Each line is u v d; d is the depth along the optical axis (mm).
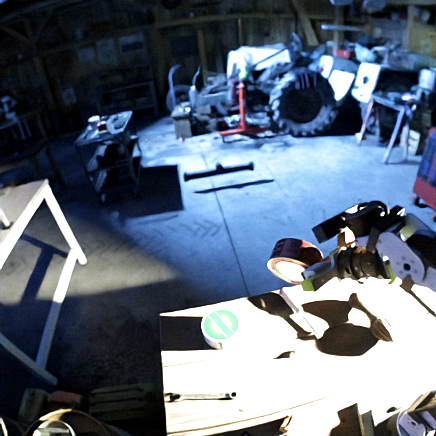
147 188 3260
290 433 503
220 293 1902
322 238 411
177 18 5339
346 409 523
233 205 2771
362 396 540
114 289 2015
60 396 1007
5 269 2298
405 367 570
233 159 3664
